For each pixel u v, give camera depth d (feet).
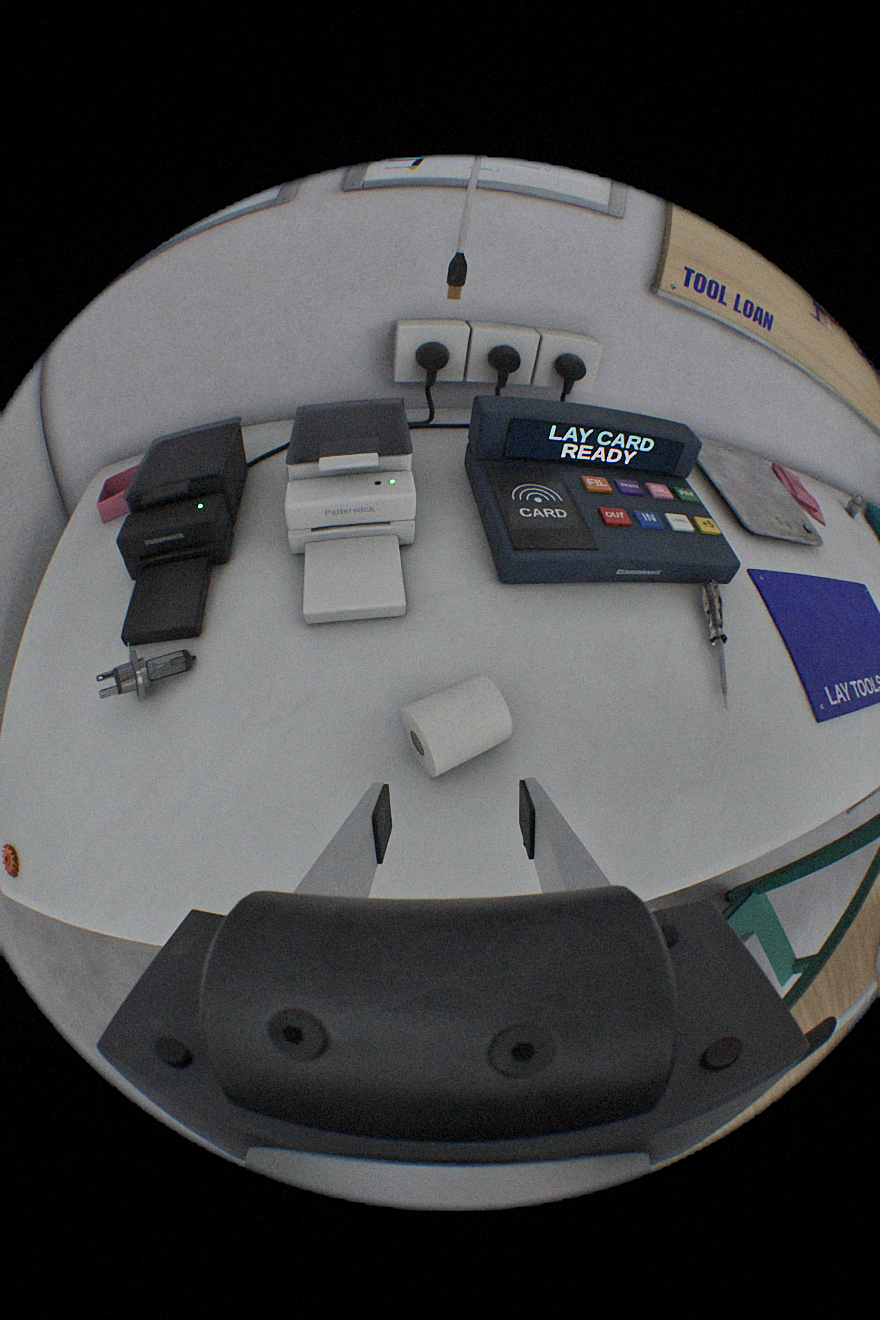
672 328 1.565
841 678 1.394
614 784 1.138
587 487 1.486
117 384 1.322
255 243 0.954
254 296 1.236
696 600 1.484
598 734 1.202
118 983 2.726
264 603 1.307
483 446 1.457
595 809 1.103
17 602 1.378
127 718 1.085
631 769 1.161
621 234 1.070
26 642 1.151
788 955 2.974
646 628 1.393
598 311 1.527
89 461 1.614
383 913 0.171
